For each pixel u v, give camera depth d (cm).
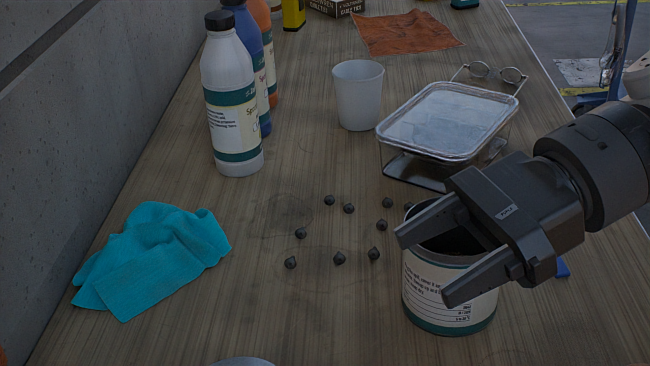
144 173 90.2
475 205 49.8
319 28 136.7
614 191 47.5
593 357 58.4
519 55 118.6
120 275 68.4
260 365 58.4
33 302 63.7
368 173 87.0
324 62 120.7
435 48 123.5
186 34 121.9
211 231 74.3
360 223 77.6
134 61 93.6
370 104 94.3
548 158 50.9
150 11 101.2
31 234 63.6
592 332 61.0
